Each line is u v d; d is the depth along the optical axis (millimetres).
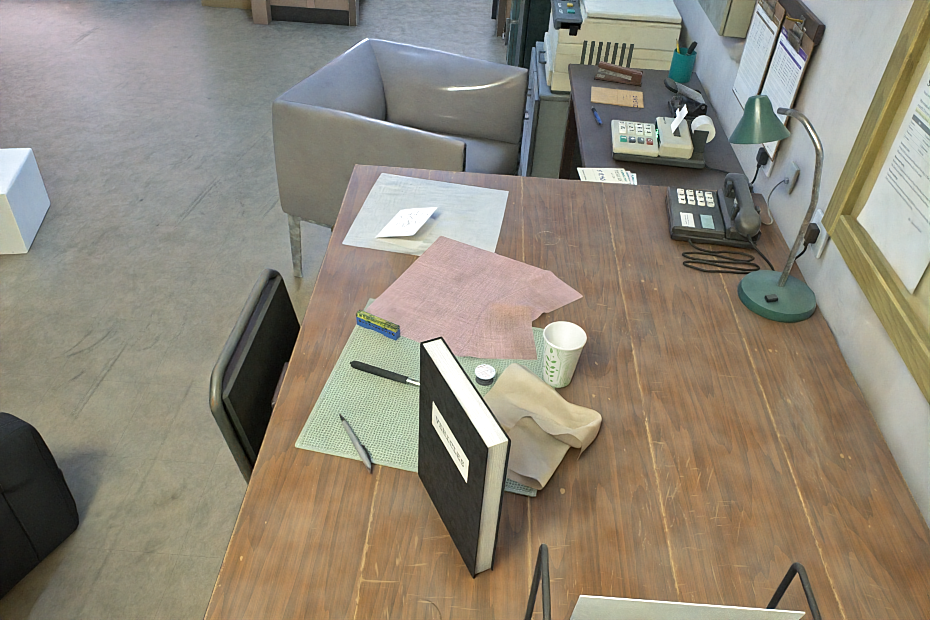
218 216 3242
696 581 1136
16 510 1808
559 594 1107
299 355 1469
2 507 1768
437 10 5468
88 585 1911
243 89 4249
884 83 1458
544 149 3189
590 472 1285
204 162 3593
